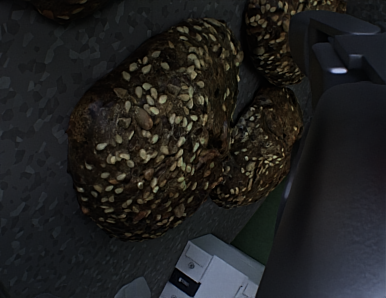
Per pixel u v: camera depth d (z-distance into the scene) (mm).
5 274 150
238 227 470
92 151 136
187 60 153
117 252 232
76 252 192
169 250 306
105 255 220
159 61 147
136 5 148
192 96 151
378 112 54
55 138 145
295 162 57
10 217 140
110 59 151
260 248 745
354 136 50
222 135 178
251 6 216
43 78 126
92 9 110
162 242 286
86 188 148
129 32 153
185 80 149
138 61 145
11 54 110
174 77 147
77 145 137
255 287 304
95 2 108
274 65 248
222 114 174
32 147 136
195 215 319
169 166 152
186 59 153
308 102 471
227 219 410
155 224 176
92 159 139
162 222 175
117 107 136
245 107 302
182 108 150
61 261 184
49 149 144
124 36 151
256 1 214
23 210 146
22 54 114
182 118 149
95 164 140
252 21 220
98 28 137
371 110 54
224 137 178
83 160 140
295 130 317
